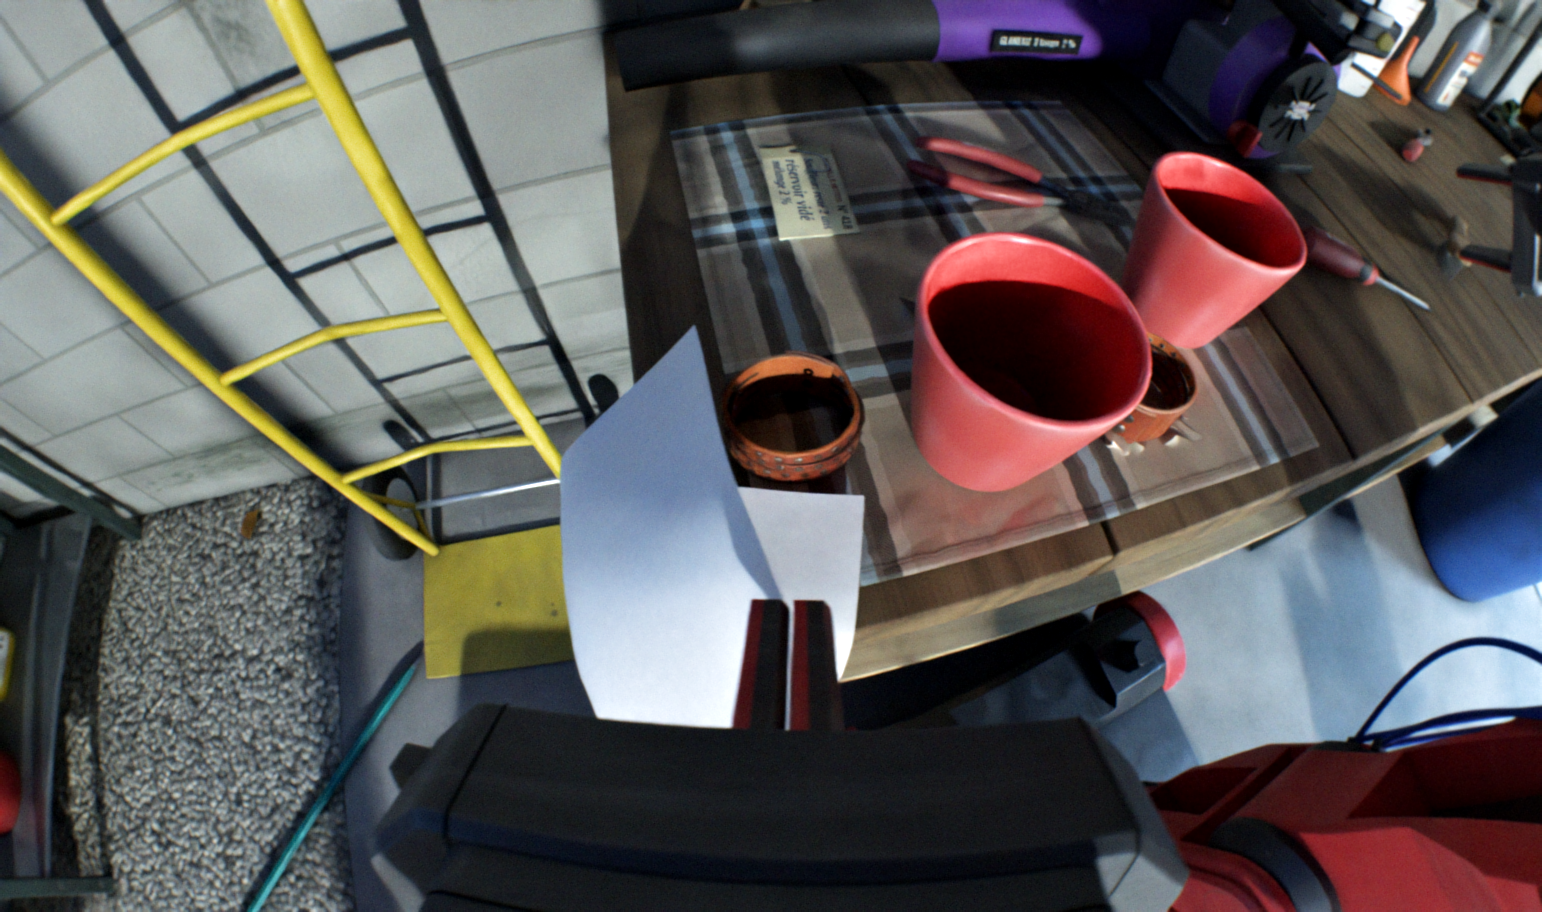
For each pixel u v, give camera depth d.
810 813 0.065
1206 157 0.306
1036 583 0.281
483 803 0.063
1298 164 0.456
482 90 0.624
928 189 0.425
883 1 0.446
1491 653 0.840
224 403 0.940
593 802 0.065
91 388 0.777
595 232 0.865
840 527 0.289
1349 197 0.453
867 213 0.411
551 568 1.103
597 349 1.098
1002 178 0.433
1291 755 0.404
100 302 0.648
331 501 1.191
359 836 0.838
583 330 1.045
